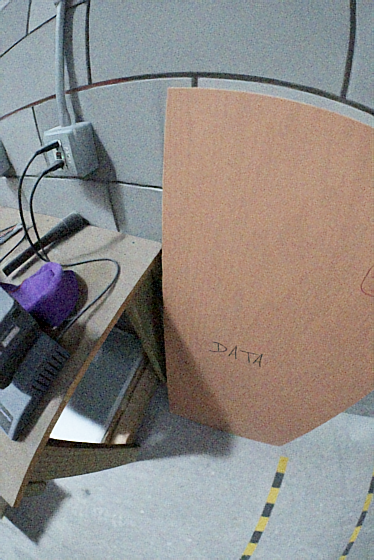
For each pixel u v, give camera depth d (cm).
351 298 33.6
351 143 21.0
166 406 103.2
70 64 23.3
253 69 20.3
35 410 25.0
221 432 95.6
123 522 60.8
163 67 22.9
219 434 95.0
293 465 83.1
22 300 31.5
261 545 53.8
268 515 66.1
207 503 71.8
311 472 79.5
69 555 35.0
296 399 57.5
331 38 13.0
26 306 29.3
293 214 29.5
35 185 31.5
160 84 25.0
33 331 25.3
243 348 50.6
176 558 48.6
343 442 87.9
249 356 51.7
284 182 27.4
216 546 54.9
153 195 41.6
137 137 32.9
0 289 22.8
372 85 15.4
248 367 54.6
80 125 30.8
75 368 30.5
